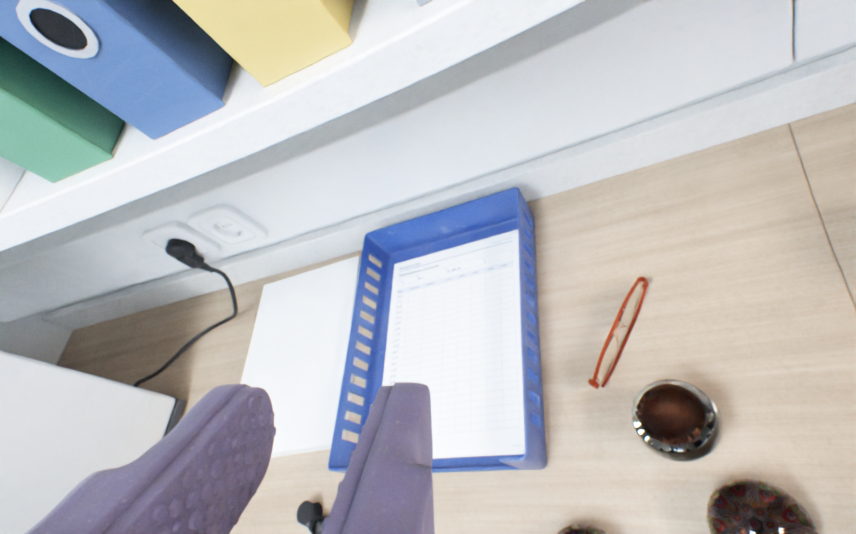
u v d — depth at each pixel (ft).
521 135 2.001
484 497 1.959
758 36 1.643
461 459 2.055
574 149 2.231
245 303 3.263
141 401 2.872
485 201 2.367
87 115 0.985
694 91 1.810
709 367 1.782
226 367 3.068
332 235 2.829
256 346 2.906
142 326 3.717
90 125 0.984
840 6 1.571
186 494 0.326
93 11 0.741
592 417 1.890
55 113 0.942
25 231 1.160
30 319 3.978
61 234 2.987
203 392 3.065
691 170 2.139
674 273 1.980
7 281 3.301
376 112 2.037
